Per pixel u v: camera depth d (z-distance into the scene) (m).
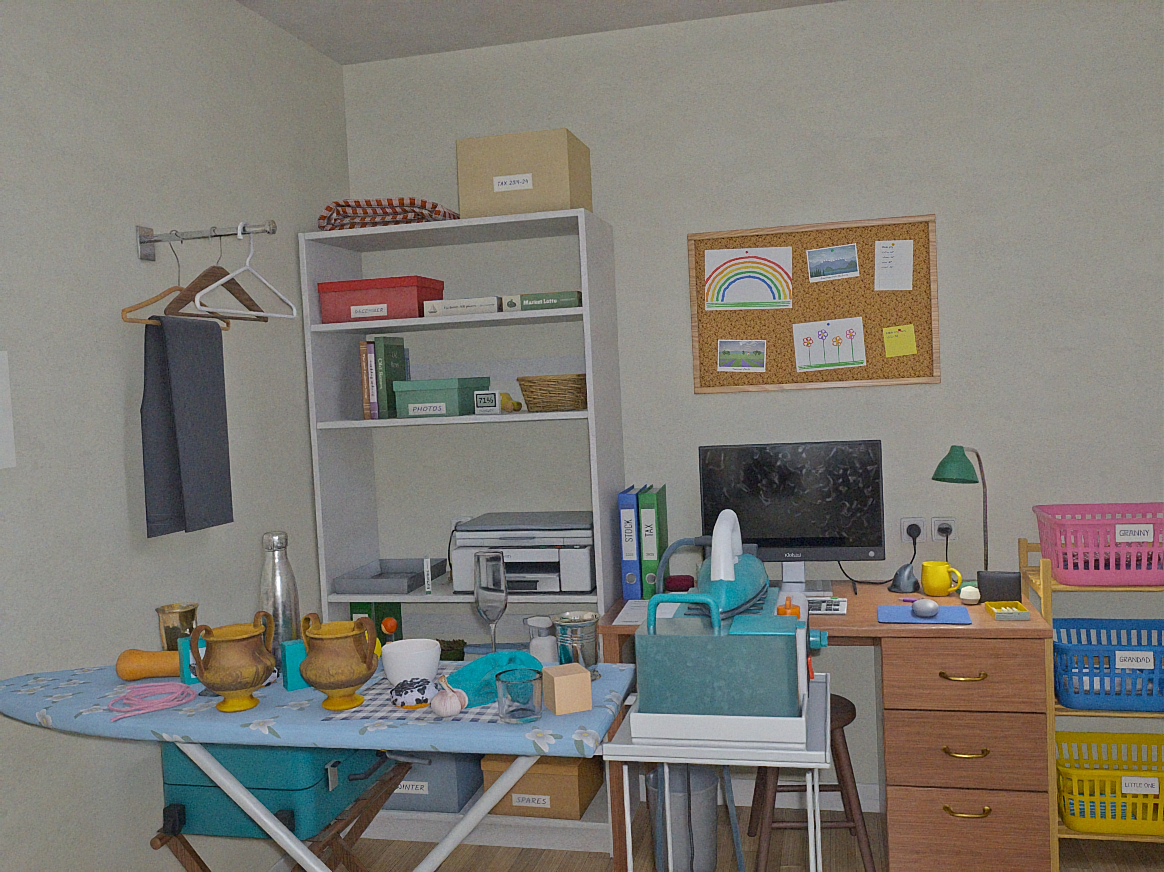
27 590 2.086
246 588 2.859
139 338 2.454
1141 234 3.016
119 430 2.373
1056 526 2.810
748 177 3.264
